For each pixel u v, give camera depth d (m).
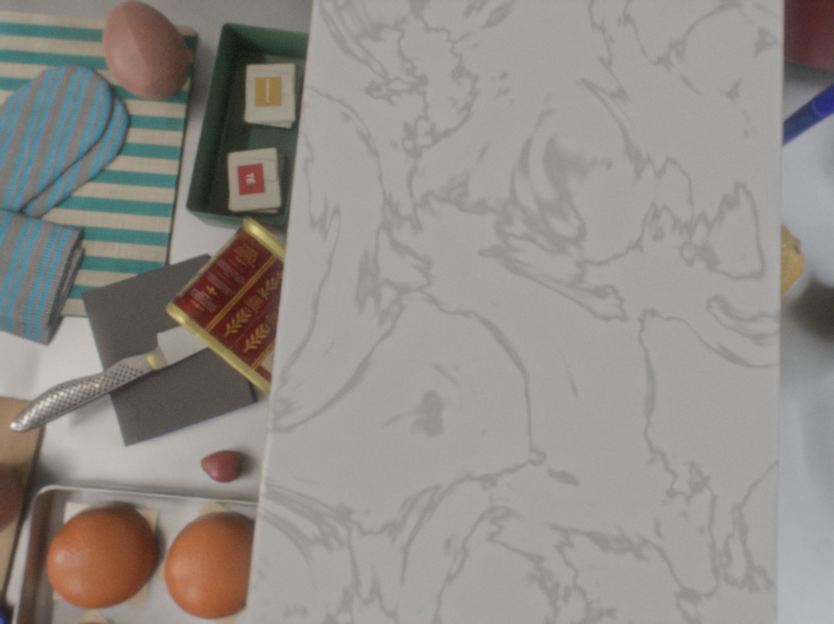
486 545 0.245
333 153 0.265
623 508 0.246
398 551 0.245
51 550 0.432
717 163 0.264
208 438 0.468
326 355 0.255
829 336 0.495
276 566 0.245
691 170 0.263
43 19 0.507
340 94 0.269
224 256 0.412
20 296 0.472
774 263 0.258
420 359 0.254
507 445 0.250
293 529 0.246
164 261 0.481
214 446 0.468
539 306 0.257
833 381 0.490
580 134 0.266
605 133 0.266
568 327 0.255
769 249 0.259
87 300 0.462
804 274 0.501
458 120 0.267
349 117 0.267
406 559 0.245
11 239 0.476
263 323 0.413
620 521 0.246
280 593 0.243
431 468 0.249
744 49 0.270
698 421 0.250
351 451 0.250
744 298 0.257
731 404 0.251
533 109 0.267
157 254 0.482
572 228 0.261
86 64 0.502
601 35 0.271
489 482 0.248
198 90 0.503
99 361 0.476
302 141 0.266
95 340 0.459
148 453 0.467
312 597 0.243
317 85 0.269
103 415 0.471
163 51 0.449
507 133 0.266
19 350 0.477
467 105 0.268
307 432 0.251
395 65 0.270
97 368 0.475
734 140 0.265
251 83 0.487
